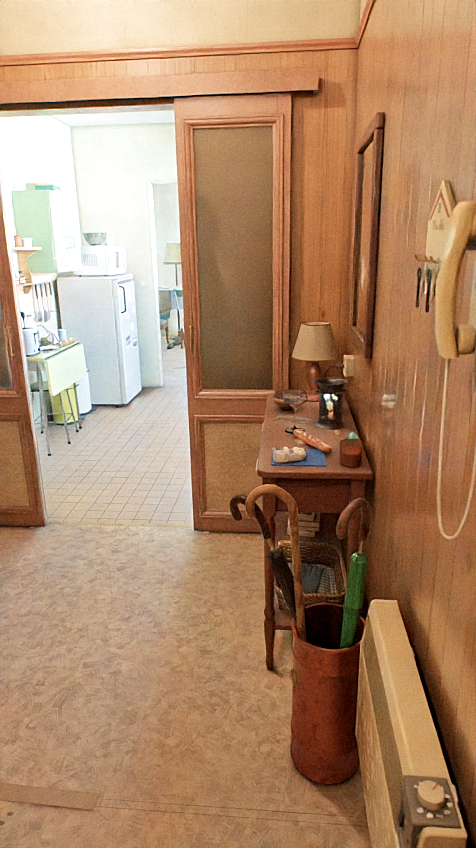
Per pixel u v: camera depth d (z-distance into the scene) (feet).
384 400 5.378
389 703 3.420
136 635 7.468
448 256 2.443
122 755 5.712
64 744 5.852
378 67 5.946
